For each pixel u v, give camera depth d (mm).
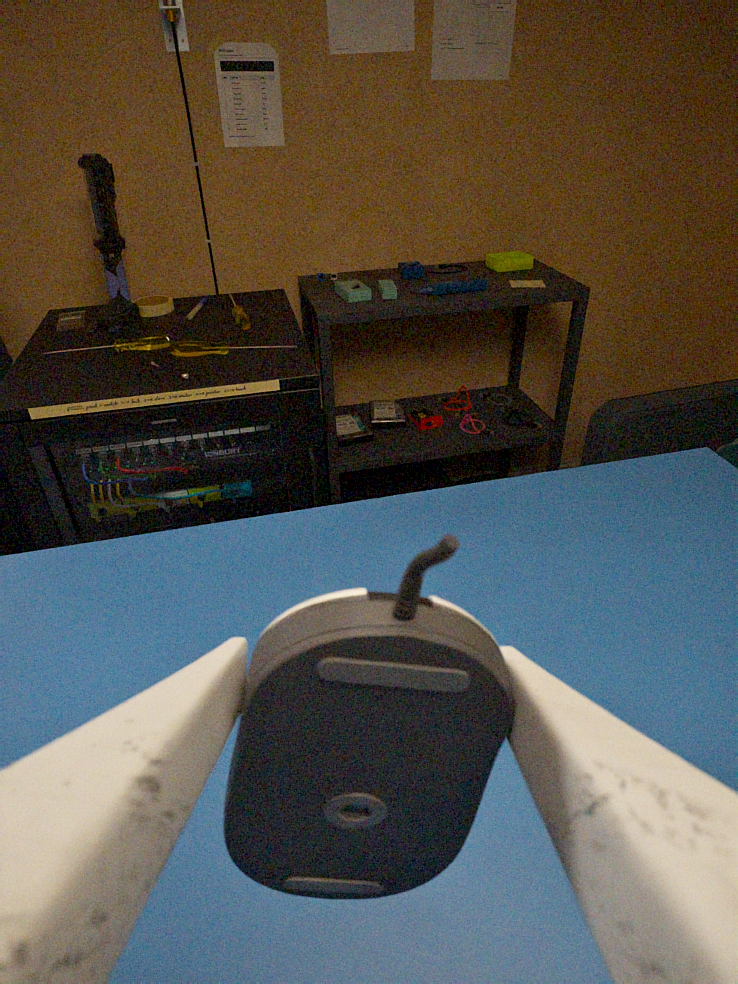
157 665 531
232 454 1317
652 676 510
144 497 1248
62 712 493
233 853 158
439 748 133
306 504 1314
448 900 374
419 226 1711
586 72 1597
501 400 1933
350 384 1924
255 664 124
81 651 547
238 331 1367
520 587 602
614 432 1635
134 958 353
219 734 124
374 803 144
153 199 1524
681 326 2095
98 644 553
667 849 68
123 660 537
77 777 80
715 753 451
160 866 91
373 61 1475
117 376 1171
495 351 1980
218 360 1227
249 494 1378
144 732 94
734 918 58
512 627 559
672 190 1825
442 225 1724
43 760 84
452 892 378
